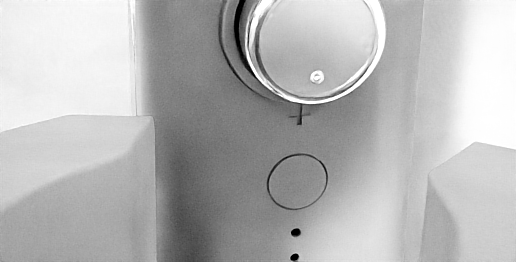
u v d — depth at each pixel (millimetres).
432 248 107
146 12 148
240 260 159
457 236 92
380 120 156
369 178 159
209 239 157
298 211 158
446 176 111
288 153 154
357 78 143
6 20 165
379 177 160
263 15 136
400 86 156
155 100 152
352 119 155
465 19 184
